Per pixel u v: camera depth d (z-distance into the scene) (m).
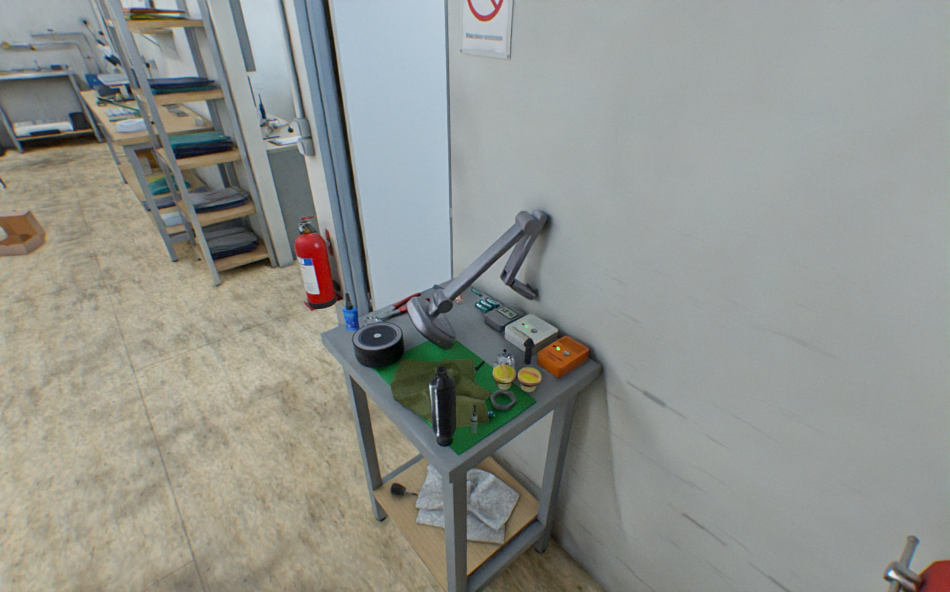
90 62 6.128
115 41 2.556
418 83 1.996
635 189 0.854
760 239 0.718
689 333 0.877
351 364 1.083
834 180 0.618
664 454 1.043
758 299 0.754
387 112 1.968
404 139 2.077
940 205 0.548
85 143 6.152
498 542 1.369
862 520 0.754
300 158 3.033
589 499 1.338
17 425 2.026
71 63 6.016
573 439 1.291
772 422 0.813
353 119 1.889
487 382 1.027
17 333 2.594
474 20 1.004
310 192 3.181
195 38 2.773
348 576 1.491
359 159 1.985
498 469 1.599
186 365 2.363
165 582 1.475
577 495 1.379
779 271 0.713
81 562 1.528
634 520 1.213
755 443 0.854
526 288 1.144
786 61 0.611
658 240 0.856
